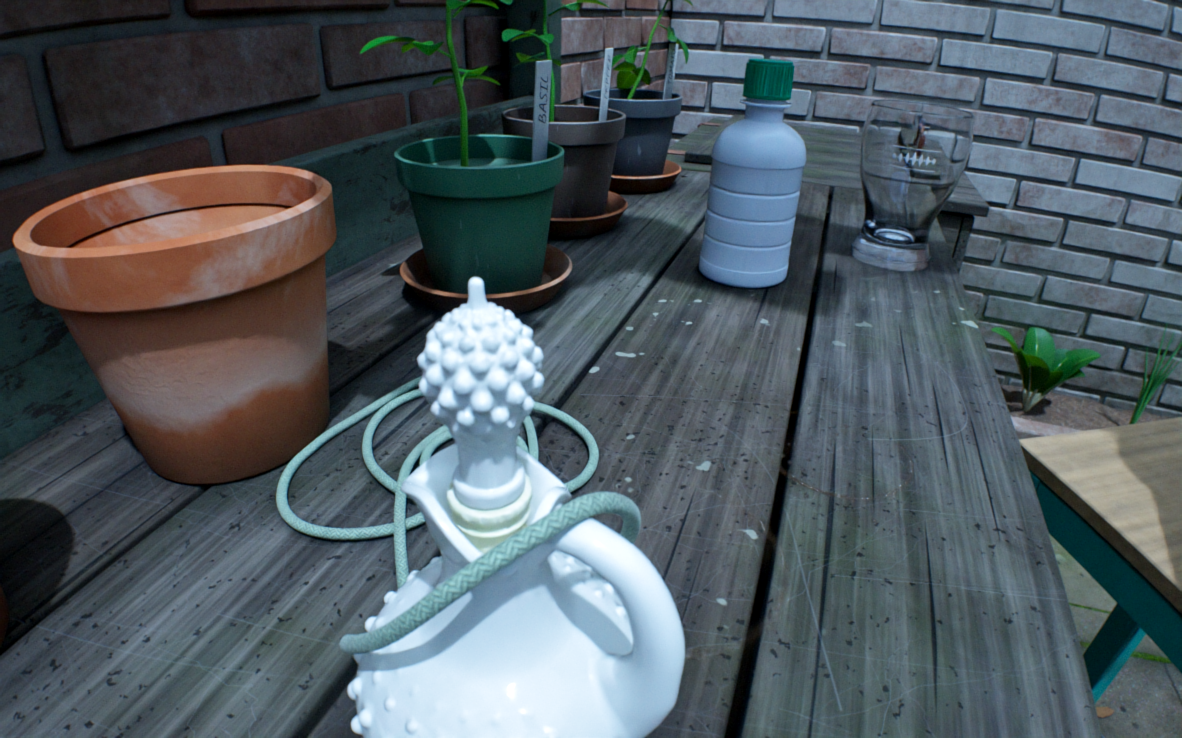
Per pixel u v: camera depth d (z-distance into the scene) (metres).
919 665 0.211
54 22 0.331
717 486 0.293
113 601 0.224
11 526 0.253
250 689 0.198
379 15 0.606
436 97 0.716
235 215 0.322
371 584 0.239
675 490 0.290
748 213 0.471
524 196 0.413
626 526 0.161
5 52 0.312
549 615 0.149
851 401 0.359
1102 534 0.463
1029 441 0.549
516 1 0.776
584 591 0.167
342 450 0.311
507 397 0.118
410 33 0.649
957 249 0.971
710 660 0.214
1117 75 1.232
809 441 0.325
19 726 0.175
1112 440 0.551
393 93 0.653
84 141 0.366
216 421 0.264
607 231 0.622
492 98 0.831
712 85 1.565
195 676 0.200
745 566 0.251
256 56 0.476
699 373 0.383
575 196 0.587
